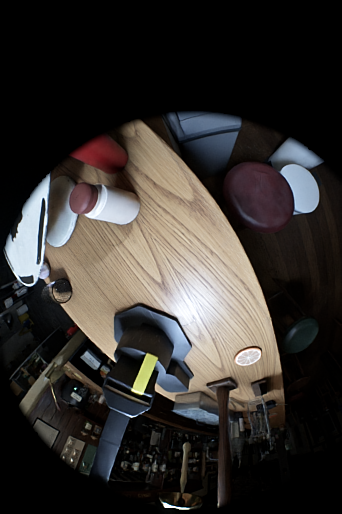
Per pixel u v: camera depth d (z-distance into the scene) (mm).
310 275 1132
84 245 197
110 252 208
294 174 313
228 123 187
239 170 288
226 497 92
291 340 691
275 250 1071
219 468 167
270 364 347
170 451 1385
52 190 96
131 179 134
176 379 314
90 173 114
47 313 1875
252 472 2775
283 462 1377
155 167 124
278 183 286
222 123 190
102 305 275
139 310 261
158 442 1454
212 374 382
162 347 258
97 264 221
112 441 133
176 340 297
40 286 1492
